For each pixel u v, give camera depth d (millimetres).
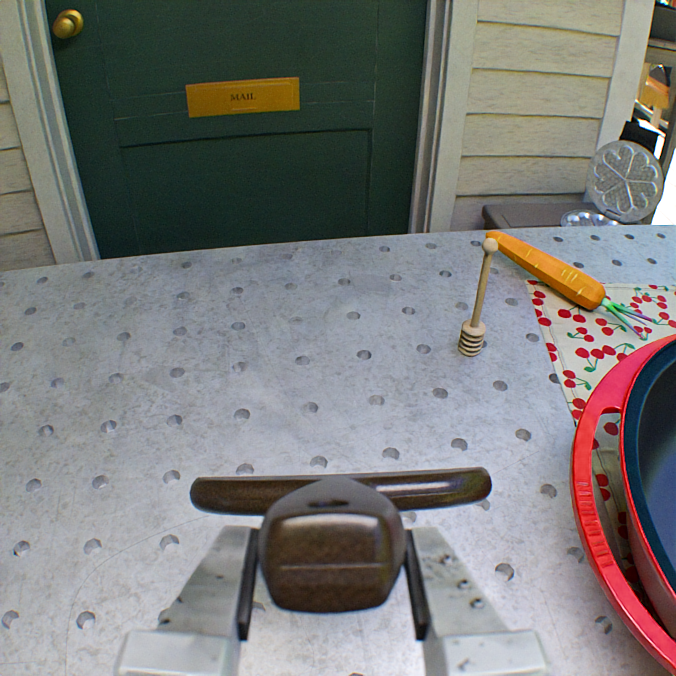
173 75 1241
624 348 479
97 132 1299
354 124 1393
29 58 1042
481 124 1331
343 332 494
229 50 1224
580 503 275
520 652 93
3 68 1060
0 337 486
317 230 1600
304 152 1438
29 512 352
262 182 1477
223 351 475
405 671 282
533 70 1239
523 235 620
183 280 550
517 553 336
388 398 437
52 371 454
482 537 346
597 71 1252
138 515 356
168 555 335
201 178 1442
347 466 389
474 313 451
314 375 455
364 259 578
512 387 445
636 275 567
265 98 1309
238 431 412
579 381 449
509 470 385
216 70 1251
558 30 1184
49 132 1175
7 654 275
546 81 1269
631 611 227
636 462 295
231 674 93
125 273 560
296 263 572
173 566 330
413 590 118
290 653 291
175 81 1252
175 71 1236
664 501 352
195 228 1537
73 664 276
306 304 523
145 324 501
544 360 469
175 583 321
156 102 1278
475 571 328
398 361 468
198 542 343
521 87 1273
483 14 1139
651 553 247
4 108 1122
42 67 1109
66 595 309
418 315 512
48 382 445
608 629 297
